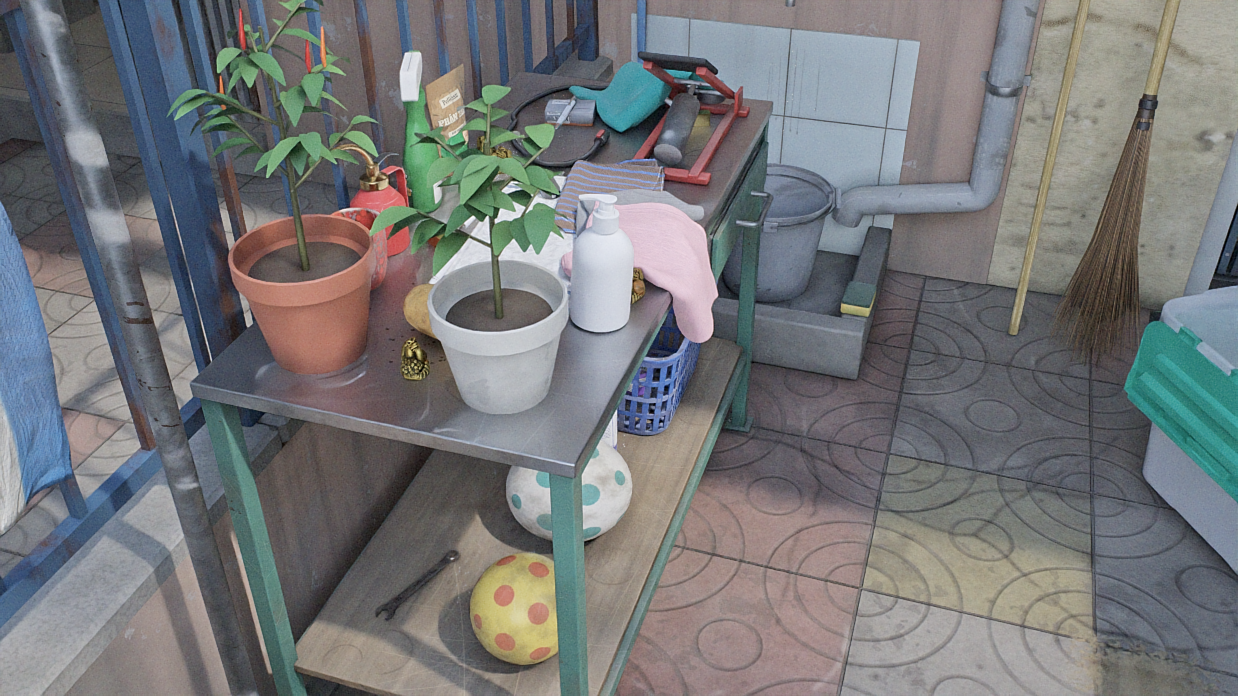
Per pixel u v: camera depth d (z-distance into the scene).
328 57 1.253
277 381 1.401
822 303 2.829
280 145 1.230
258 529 1.546
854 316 2.610
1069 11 2.542
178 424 1.288
